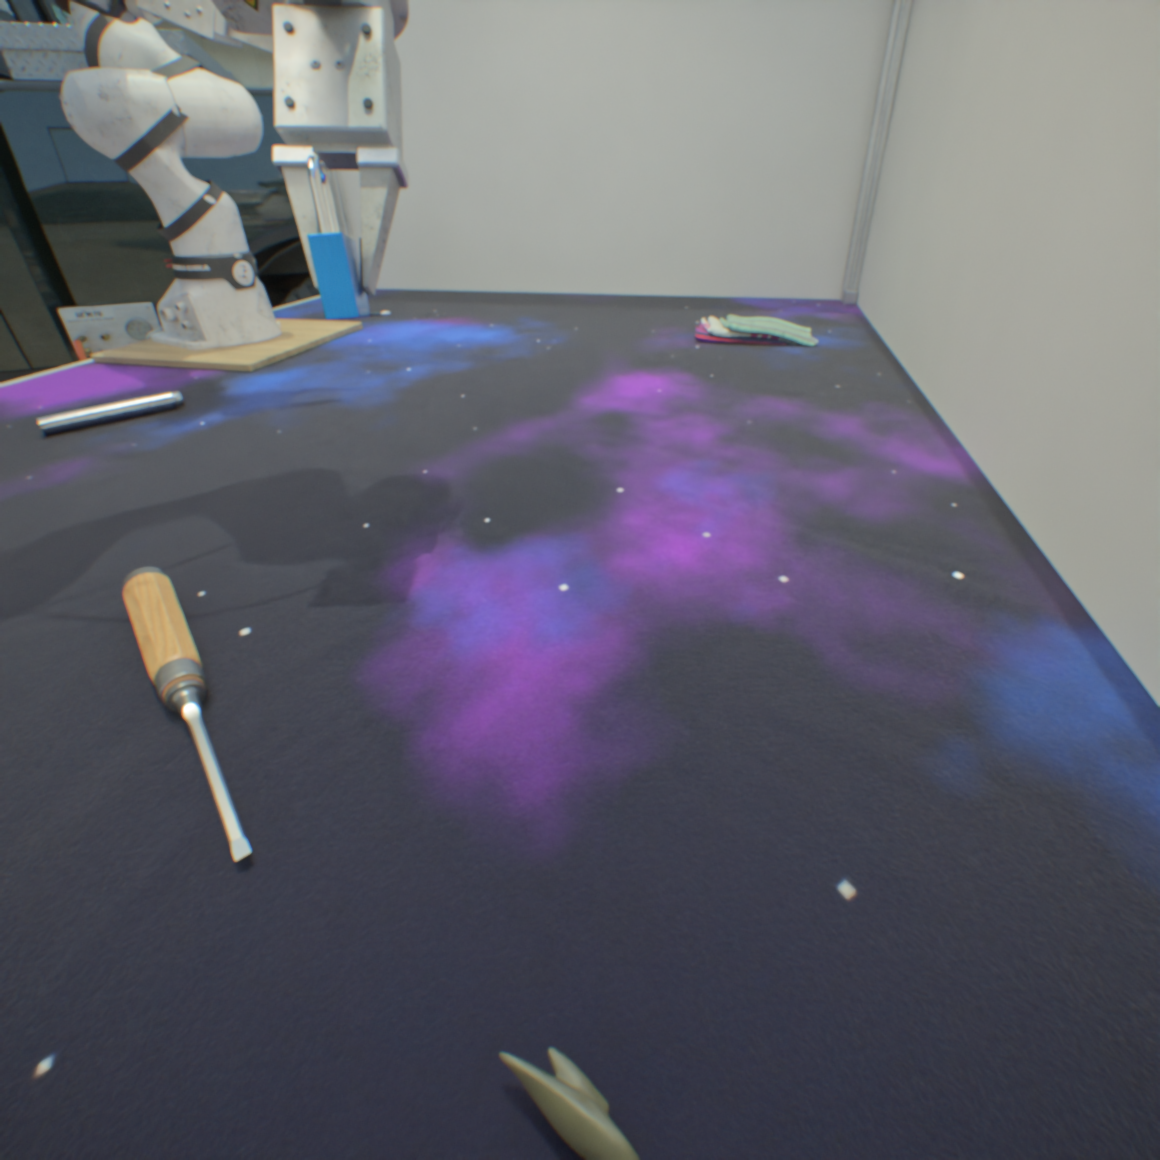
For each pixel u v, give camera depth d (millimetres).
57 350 2154
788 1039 200
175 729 319
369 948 226
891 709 323
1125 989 211
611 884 245
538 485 566
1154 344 354
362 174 380
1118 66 420
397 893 244
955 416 660
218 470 608
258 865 255
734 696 333
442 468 603
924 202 870
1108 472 384
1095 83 448
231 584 434
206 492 565
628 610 400
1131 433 366
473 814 273
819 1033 202
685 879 247
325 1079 193
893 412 722
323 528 502
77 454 651
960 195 719
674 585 424
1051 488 449
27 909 241
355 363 959
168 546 481
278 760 301
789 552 458
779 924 231
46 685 349
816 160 1255
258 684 347
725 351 985
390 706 331
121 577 444
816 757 297
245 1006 211
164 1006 211
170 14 639
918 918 232
